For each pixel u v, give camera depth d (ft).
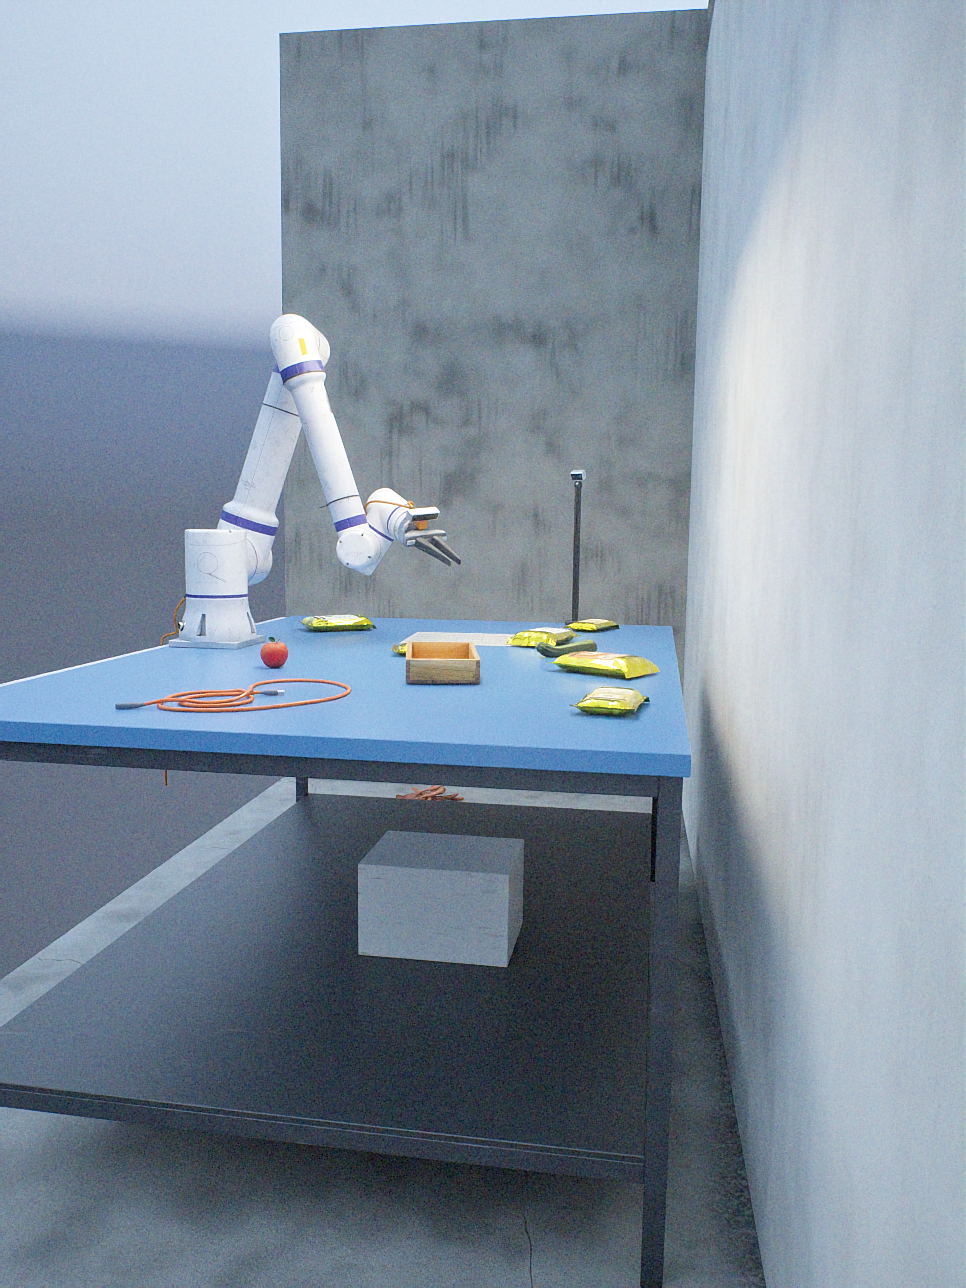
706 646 10.406
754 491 6.680
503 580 14.646
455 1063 5.819
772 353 5.985
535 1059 5.874
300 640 8.985
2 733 5.240
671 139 13.570
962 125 2.525
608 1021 6.339
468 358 14.321
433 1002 6.564
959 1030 2.350
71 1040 6.011
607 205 13.794
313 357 8.356
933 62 2.793
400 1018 6.344
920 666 2.763
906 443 2.972
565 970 7.064
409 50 13.911
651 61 13.483
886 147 3.312
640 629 10.347
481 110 13.874
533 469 14.385
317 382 8.399
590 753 4.731
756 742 6.189
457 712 5.619
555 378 14.183
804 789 4.488
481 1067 5.780
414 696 6.125
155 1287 5.049
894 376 3.132
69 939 9.265
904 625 2.937
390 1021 6.304
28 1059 5.789
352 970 7.020
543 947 7.447
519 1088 5.567
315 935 7.609
